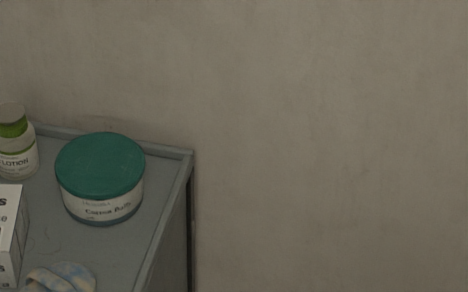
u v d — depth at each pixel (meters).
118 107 1.346
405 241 1.361
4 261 1.109
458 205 1.285
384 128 1.233
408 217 1.327
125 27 1.244
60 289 1.080
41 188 1.276
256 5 1.162
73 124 1.395
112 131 1.382
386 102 1.204
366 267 1.421
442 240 1.338
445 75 1.150
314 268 1.456
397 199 1.311
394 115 1.214
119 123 1.367
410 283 1.418
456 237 1.327
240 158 1.344
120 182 1.191
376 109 1.216
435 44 1.124
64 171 1.203
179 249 1.369
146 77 1.292
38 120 1.411
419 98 1.185
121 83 1.313
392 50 1.148
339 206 1.352
